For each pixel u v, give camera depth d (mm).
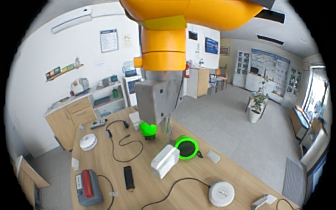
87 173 225
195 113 2194
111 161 344
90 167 302
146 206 208
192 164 335
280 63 1945
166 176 300
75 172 260
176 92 188
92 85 1435
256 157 1032
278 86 2501
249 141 1327
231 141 1400
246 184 220
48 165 757
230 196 189
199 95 2880
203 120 1951
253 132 1490
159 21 72
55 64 780
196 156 364
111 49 1377
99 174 284
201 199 219
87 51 1115
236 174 266
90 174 236
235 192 210
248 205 152
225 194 199
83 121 1207
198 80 2557
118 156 369
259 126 1607
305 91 910
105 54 1358
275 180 593
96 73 1413
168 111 176
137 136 477
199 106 2474
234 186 230
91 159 338
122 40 1412
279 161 795
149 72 143
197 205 204
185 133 483
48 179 536
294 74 1458
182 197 232
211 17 57
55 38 524
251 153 1118
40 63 500
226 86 4170
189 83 2869
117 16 1075
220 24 65
